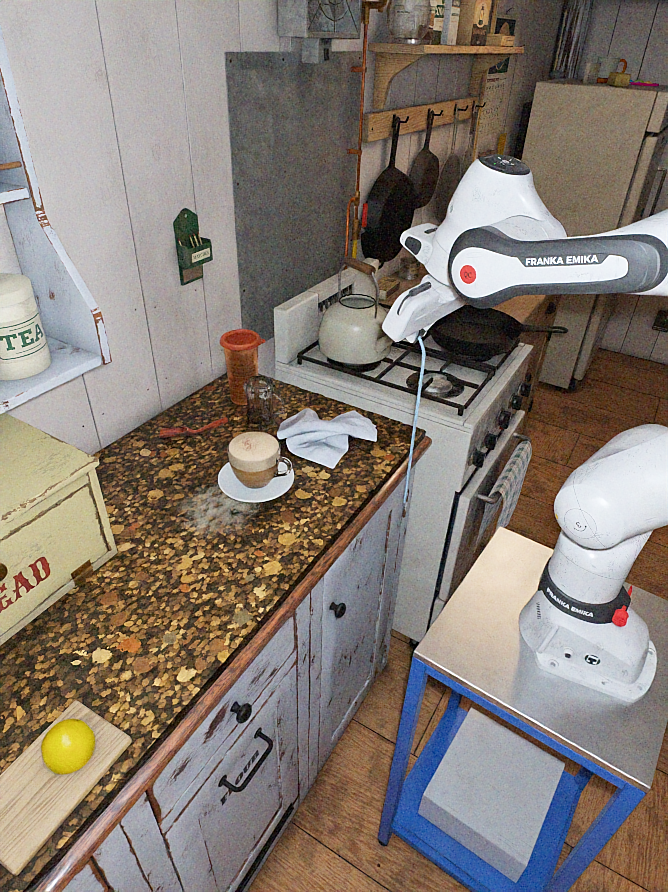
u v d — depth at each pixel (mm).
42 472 818
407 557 1655
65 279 875
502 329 1661
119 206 1048
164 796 813
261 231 1422
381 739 1639
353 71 1523
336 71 1465
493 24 2190
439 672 943
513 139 2903
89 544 902
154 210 1120
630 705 883
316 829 1446
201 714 769
